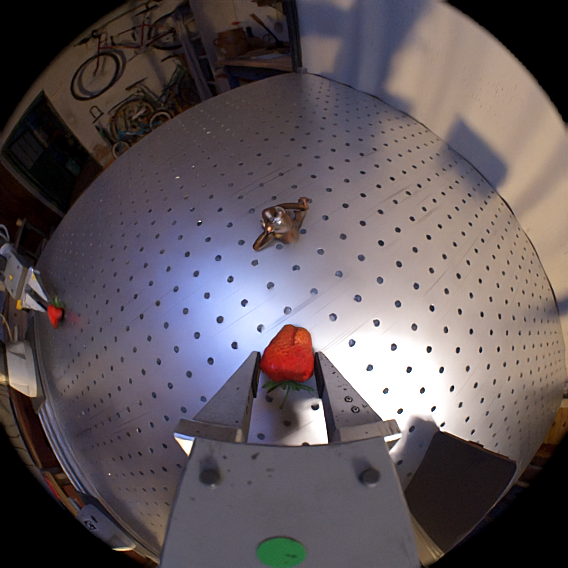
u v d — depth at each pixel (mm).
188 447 63
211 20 583
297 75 331
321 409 134
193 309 168
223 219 194
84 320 178
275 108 264
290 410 136
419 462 102
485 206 173
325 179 199
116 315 175
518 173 119
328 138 223
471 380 119
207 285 174
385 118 238
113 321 173
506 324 127
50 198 1378
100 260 203
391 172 197
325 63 279
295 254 175
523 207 139
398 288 156
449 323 141
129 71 951
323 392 108
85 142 1304
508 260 147
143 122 1788
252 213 193
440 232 168
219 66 1170
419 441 111
